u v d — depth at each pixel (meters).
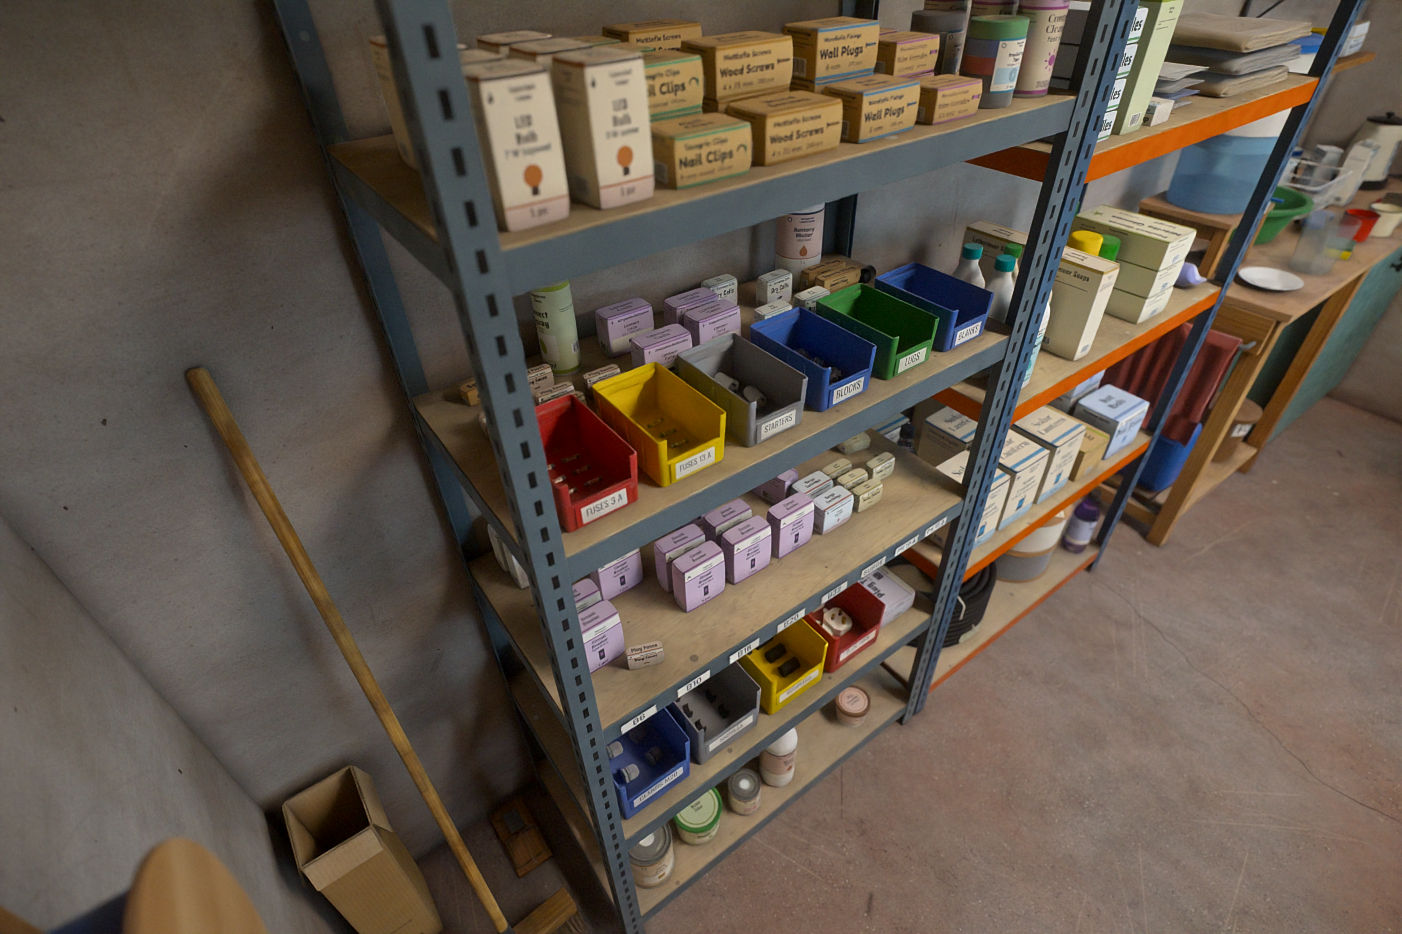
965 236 1.527
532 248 0.583
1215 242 1.910
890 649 1.557
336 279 0.927
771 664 1.514
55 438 0.828
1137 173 2.101
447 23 0.466
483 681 1.489
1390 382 2.868
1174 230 1.488
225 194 0.811
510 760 1.685
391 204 0.670
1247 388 1.997
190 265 0.824
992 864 1.621
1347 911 1.530
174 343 0.853
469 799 1.666
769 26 1.122
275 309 0.901
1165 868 1.606
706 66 0.736
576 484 0.886
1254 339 1.901
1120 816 1.698
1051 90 0.971
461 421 1.008
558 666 0.882
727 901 1.574
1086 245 1.413
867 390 1.046
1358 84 2.610
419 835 1.619
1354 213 2.188
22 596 0.790
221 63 0.753
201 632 1.058
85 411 0.833
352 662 1.080
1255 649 2.060
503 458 0.680
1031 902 1.558
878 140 0.793
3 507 0.832
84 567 0.917
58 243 0.746
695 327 1.089
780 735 1.425
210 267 0.837
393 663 1.315
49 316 0.770
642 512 0.848
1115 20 0.910
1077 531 2.182
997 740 1.857
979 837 1.668
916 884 1.592
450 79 0.483
